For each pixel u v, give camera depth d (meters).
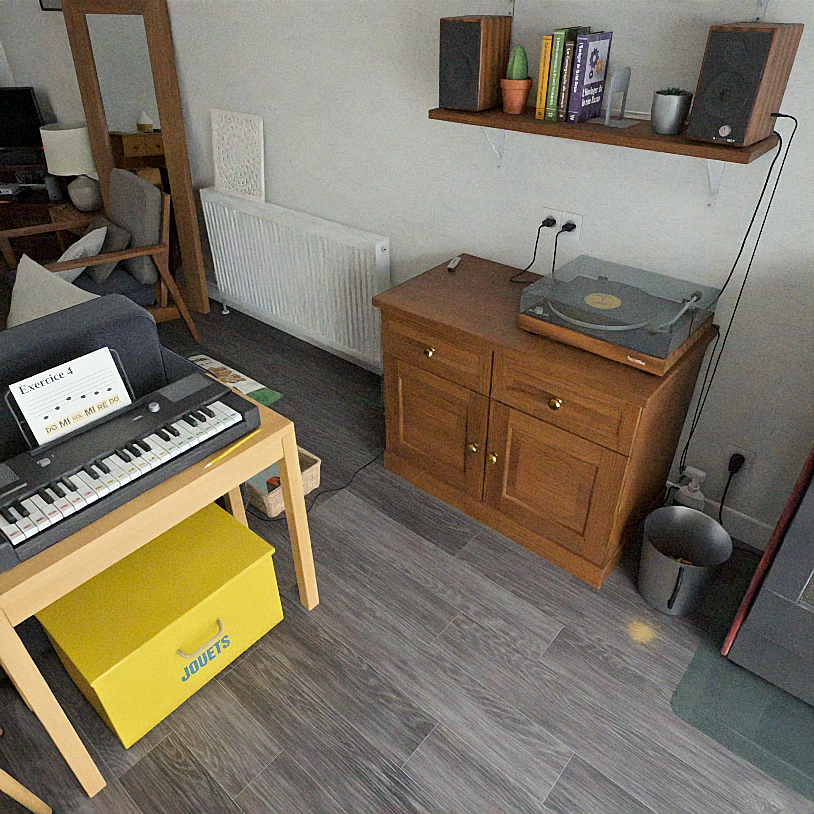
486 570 1.989
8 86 4.195
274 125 2.702
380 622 1.835
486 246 2.245
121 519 1.245
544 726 1.575
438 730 1.570
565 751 1.523
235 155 2.906
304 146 2.637
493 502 2.074
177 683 1.583
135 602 1.521
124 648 1.417
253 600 1.696
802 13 1.396
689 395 1.922
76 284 2.948
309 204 2.778
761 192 1.602
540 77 1.681
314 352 3.158
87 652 1.410
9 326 1.970
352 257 2.579
